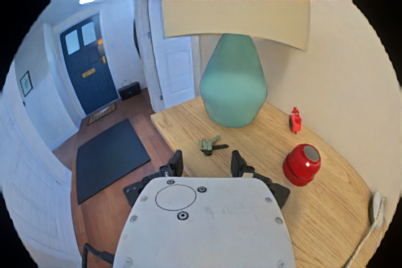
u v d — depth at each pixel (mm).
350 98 130
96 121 1814
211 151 215
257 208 65
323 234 92
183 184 91
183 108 321
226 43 167
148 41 1071
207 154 210
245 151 216
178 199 74
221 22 85
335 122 190
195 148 226
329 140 221
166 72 1427
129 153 1239
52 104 1049
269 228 50
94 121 1808
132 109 1942
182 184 91
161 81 1461
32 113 709
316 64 173
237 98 196
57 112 1196
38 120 884
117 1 946
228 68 181
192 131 258
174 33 118
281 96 304
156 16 876
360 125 123
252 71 179
